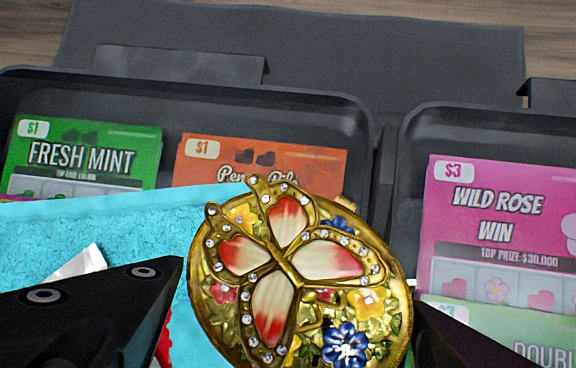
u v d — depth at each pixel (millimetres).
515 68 1244
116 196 206
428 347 107
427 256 229
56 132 271
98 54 264
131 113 282
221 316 112
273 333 95
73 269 195
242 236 111
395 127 212
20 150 272
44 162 268
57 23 1462
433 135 258
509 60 1251
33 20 1475
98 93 288
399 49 1300
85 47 1414
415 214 247
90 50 1410
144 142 263
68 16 1465
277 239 110
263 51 1348
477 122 248
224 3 1414
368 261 97
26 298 77
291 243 108
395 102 1261
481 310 216
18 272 202
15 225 208
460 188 233
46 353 65
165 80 255
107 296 84
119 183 260
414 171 253
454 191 233
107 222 203
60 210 207
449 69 1270
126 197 206
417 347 112
